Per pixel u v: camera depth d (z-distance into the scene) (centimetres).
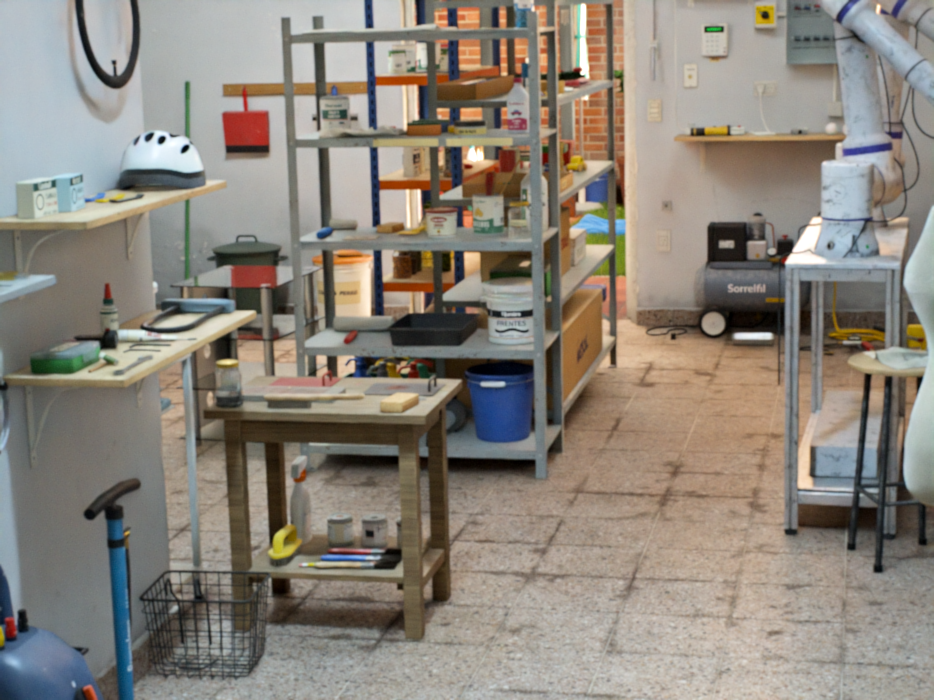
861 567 523.6
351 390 488.5
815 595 500.2
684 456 656.1
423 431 475.5
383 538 497.8
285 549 486.1
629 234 931.9
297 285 636.1
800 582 511.6
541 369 623.2
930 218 323.4
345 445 644.4
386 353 634.4
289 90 623.1
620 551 544.8
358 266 919.7
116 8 433.4
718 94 893.2
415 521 467.2
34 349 392.9
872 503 548.3
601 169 764.9
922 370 504.8
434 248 623.4
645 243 915.1
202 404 700.9
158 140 424.3
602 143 1472.8
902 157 636.7
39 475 396.3
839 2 544.0
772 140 891.9
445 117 1495.6
